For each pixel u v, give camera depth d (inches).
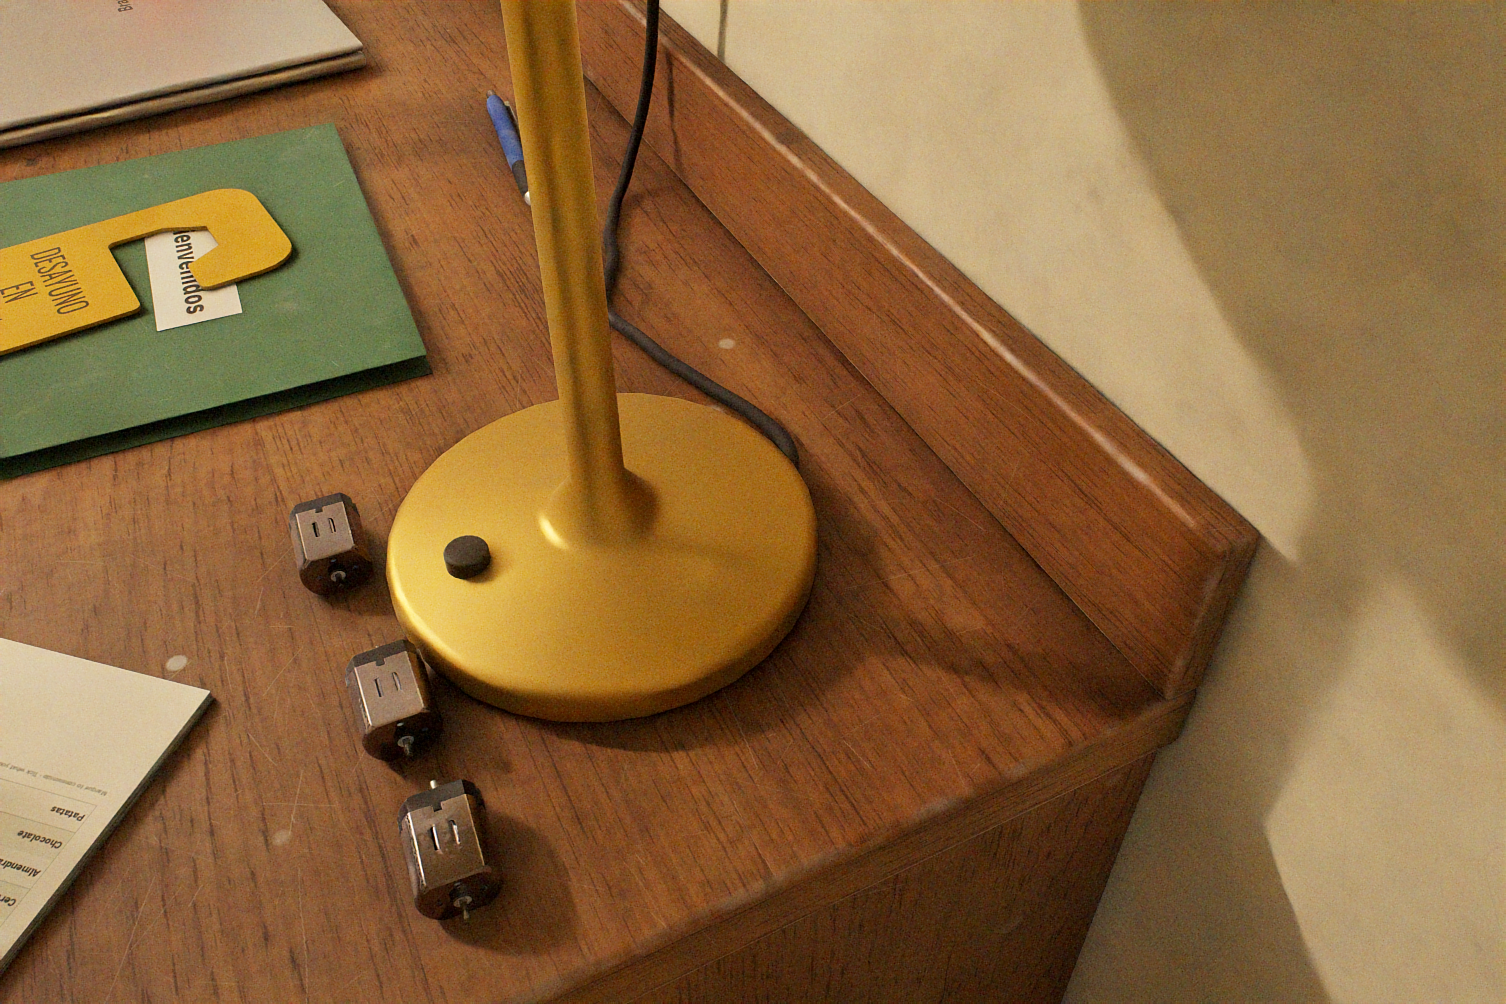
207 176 24.43
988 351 16.18
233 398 19.22
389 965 12.71
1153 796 17.26
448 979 12.60
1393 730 12.73
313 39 28.35
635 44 24.60
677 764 14.48
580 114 12.27
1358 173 10.99
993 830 15.48
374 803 14.13
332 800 14.17
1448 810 12.41
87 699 15.06
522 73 11.84
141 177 24.41
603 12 25.74
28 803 13.99
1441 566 11.52
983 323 16.31
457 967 12.69
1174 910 17.72
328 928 13.02
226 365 19.85
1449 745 12.13
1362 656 12.79
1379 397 11.55
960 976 18.34
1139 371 14.60
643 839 13.76
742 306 21.47
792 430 18.97
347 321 20.73
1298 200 11.69
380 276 21.75
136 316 20.89
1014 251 16.15
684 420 17.96
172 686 15.18
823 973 15.87
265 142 25.46
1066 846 16.97
